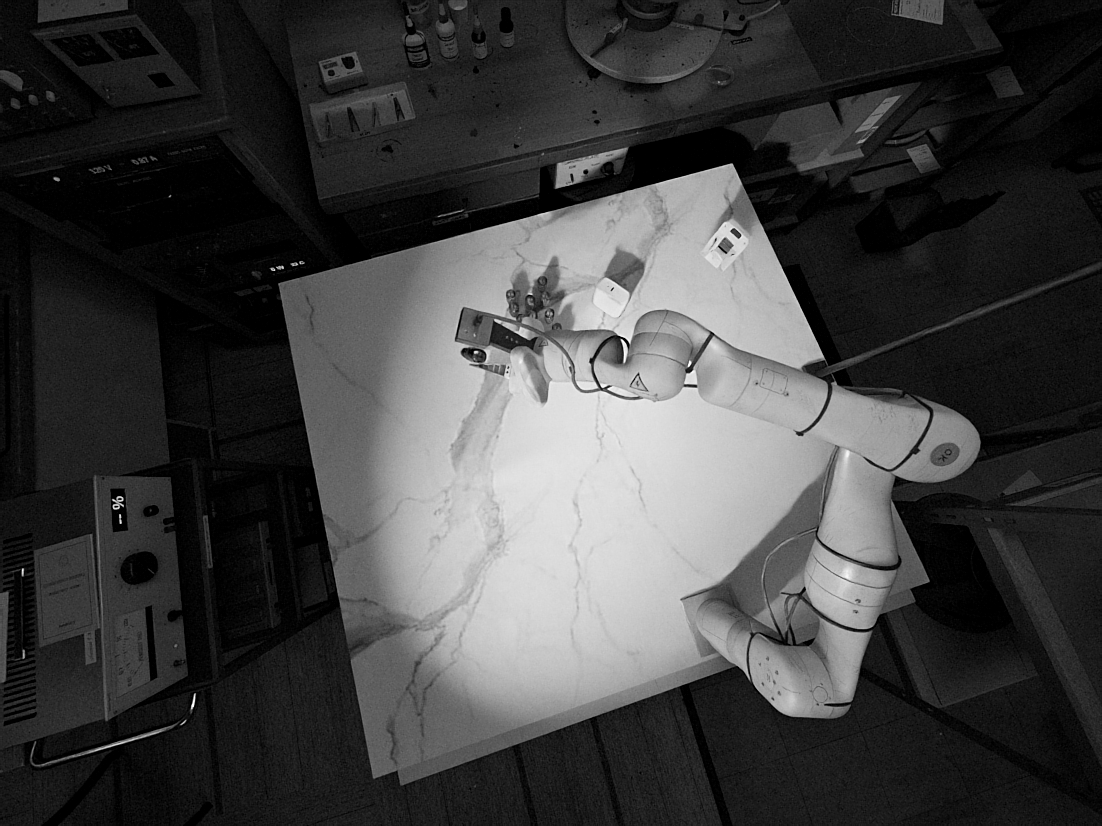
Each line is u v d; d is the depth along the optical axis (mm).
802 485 979
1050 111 1899
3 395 1052
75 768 1511
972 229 2017
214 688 1570
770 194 1644
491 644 901
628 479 978
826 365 1030
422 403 1012
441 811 1493
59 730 691
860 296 1937
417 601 918
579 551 943
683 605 912
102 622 726
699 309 1071
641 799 1506
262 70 1141
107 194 959
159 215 1087
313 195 1288
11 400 1050
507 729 867
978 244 2000
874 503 524
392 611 913
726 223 988
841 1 1141
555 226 1119
